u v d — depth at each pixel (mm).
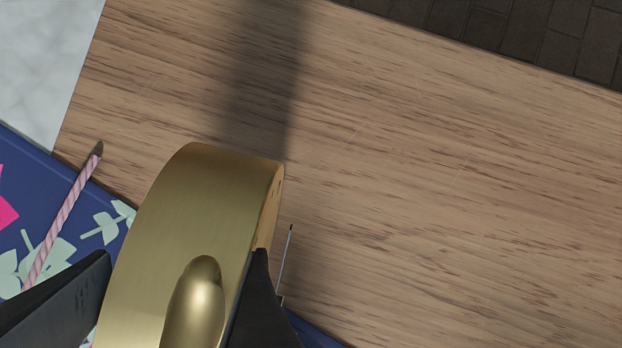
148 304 121
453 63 261
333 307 245
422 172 254
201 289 104
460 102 259
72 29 257
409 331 244
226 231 129
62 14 258
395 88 259
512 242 251
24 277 240
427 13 1218
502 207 253
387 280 247
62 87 253
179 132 253
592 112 261
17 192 245
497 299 247
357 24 262
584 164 257
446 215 252
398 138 256
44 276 240
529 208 253
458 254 250
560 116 260
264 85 257
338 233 249
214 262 107
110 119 252
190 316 105
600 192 256
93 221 244
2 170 246
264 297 99
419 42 262
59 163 247
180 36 259
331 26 262
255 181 145
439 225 251
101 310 120
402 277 247
